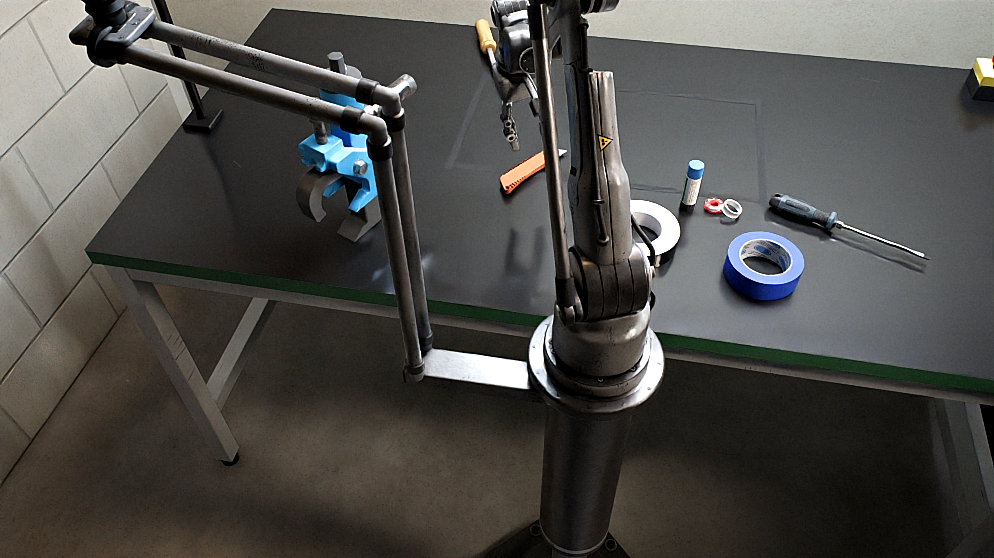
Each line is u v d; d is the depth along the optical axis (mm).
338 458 1868
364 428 1923
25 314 1827
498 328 1246
